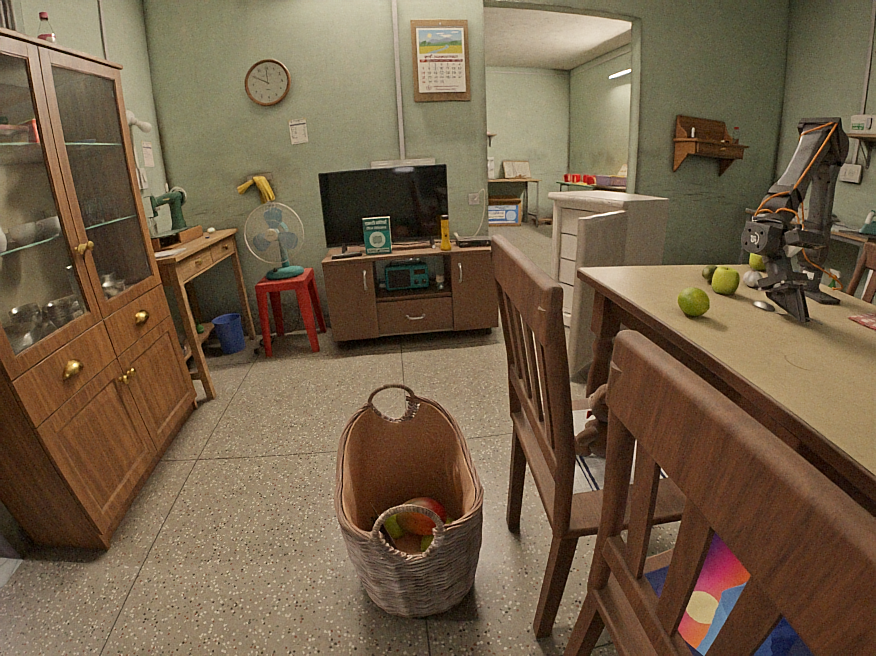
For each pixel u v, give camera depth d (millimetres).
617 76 4480
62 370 964
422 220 2293
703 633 454
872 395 433
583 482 766
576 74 5587
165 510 1242
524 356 760
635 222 2033
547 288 484
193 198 2243
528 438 906
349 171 2119
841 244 2128
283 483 1393
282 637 867
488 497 1314
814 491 164
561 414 552
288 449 1572
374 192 2188
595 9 2009
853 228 1917
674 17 2045
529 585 1000
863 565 129
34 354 857
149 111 1909
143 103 1839
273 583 1014
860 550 132
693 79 2242
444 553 747
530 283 547
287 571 1054
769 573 186
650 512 362
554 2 1978
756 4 2003
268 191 2250
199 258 1821
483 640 865
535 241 5208
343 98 2124
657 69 2203
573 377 2001
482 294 2356
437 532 709
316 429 1694
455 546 759
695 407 256
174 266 1617
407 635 885
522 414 993
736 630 232
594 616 576
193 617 892
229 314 2483
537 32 3993
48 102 852
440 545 735
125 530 1142
